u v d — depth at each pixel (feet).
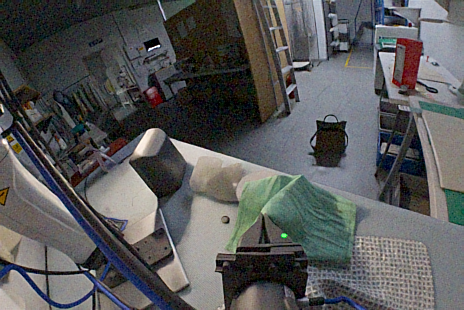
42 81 8.153
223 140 7.417
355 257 0.675
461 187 0.789
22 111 0.980
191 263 0.931
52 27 6.845
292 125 6.836
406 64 2.210
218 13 7.148
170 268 0.900
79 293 0.843
